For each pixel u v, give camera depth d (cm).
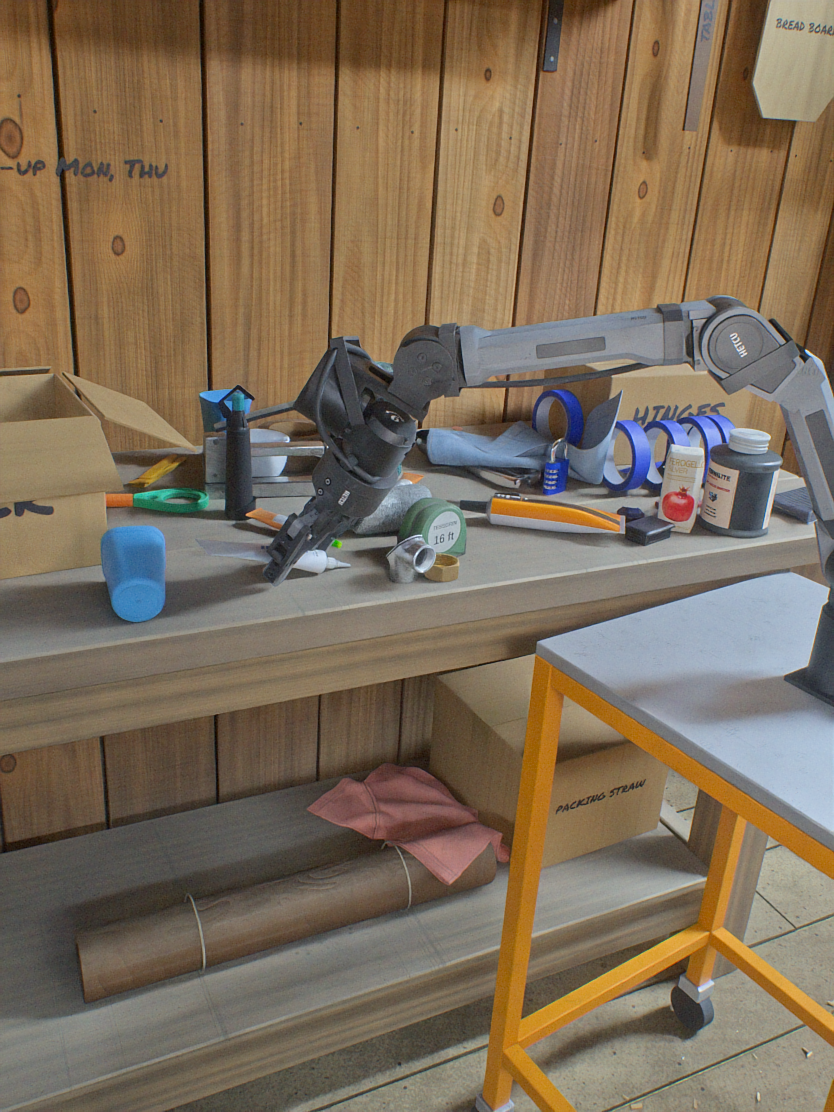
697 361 88.1
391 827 160.9
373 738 187.3
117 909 143.7
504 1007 125.7
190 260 140.4
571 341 88.7
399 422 94.5
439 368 89.4
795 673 103.4
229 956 132.8
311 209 145.2
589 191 164.0
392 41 141.3
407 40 142.1
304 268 148.0
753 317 85.1
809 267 190.8
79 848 155.2
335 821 164.3
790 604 120.5
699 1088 148.2
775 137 176.1
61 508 102.9
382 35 140.4
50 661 89.7
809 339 197.8
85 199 131.7
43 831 164.2
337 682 110.7
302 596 103.0
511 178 157.1
